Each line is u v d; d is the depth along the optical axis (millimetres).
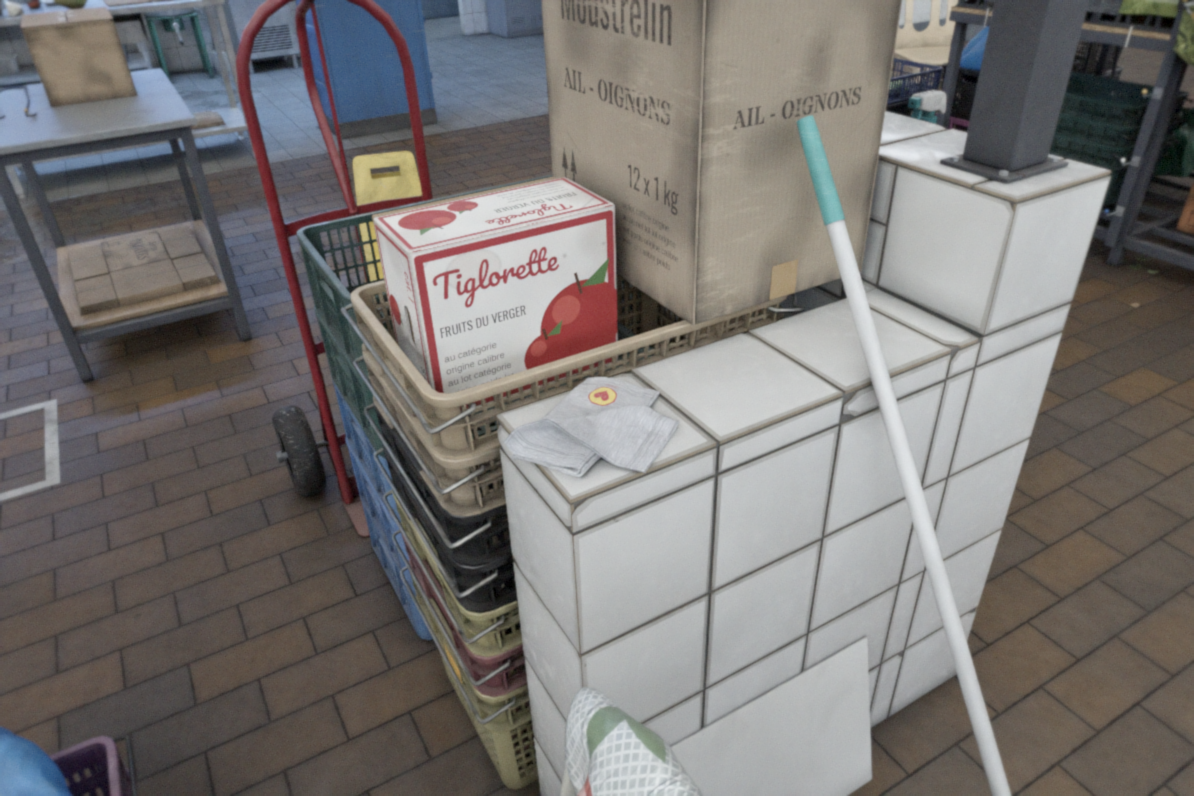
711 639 1158
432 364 1155
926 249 1197
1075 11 1029
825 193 1033
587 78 1199
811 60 1042
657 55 1034
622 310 1650
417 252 1067
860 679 1415
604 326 1281
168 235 3326
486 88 6374
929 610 1482
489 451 1079
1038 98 1071
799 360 1120
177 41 7219
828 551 1209
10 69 6543
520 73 6797
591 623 1004
